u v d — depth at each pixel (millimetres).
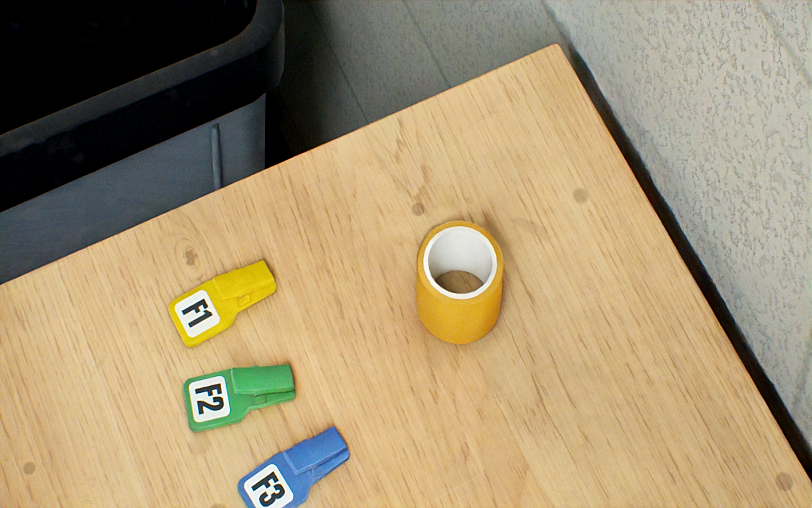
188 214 1145
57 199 1571
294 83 2020
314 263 1127
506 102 1197
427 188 1159
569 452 1060
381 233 1140
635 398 1080
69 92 1873
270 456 1055
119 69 1887
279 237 1137
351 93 1824
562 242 1139
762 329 1129
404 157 1171
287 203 1151
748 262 1123
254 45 1550
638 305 1115
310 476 1045
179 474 1048
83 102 1515
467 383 1083
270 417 1069
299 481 1043
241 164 1657
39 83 1848
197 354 1091
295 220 1144
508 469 1054
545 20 1316
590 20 1244
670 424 1071
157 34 1882
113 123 1523
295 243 1135
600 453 1060
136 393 1076
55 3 1800
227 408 1068
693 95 1131
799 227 1052
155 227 1139
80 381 1079
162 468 1050
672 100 1160
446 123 1187
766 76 1040
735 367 1093
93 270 1121
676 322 1109
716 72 1095
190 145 1608
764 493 1048
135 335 1097
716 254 1161
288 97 2061
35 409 1069
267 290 1112
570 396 1080
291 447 1059
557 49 1222
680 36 1126
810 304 1064
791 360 1105
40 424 1064
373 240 1137
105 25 1845
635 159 1236
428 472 1052
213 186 1658
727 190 1123
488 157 1173
